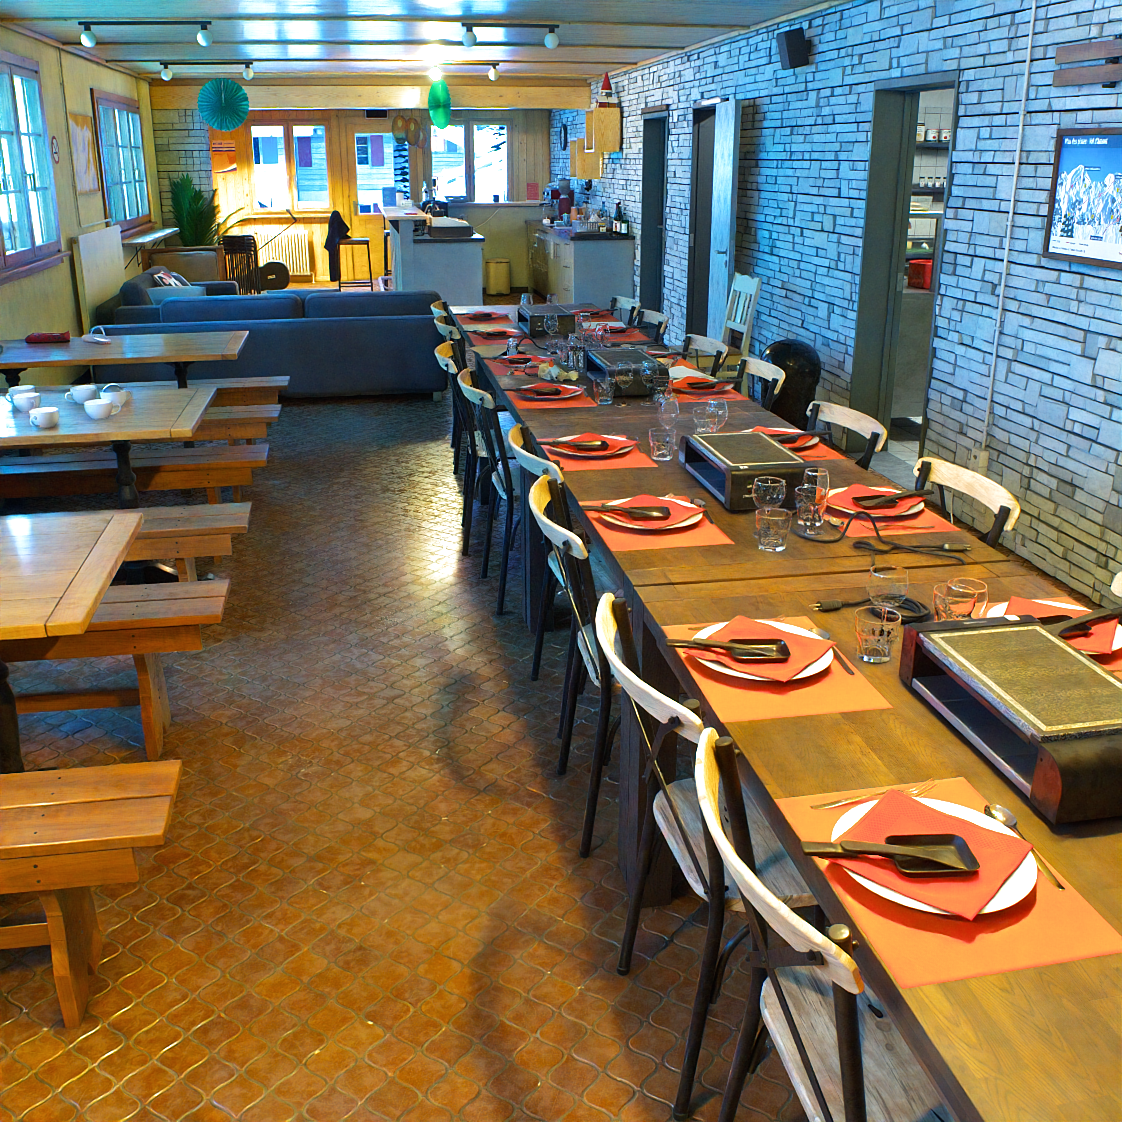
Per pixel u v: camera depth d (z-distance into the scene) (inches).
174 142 477.79
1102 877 55.44
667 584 94.67
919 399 264.80
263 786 120.43
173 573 173.69
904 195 238.21
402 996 90.07
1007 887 53.53
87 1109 78.53
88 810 83.84
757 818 82.42
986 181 192.06
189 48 346.33
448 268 429.51
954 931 51.66
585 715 136.10
